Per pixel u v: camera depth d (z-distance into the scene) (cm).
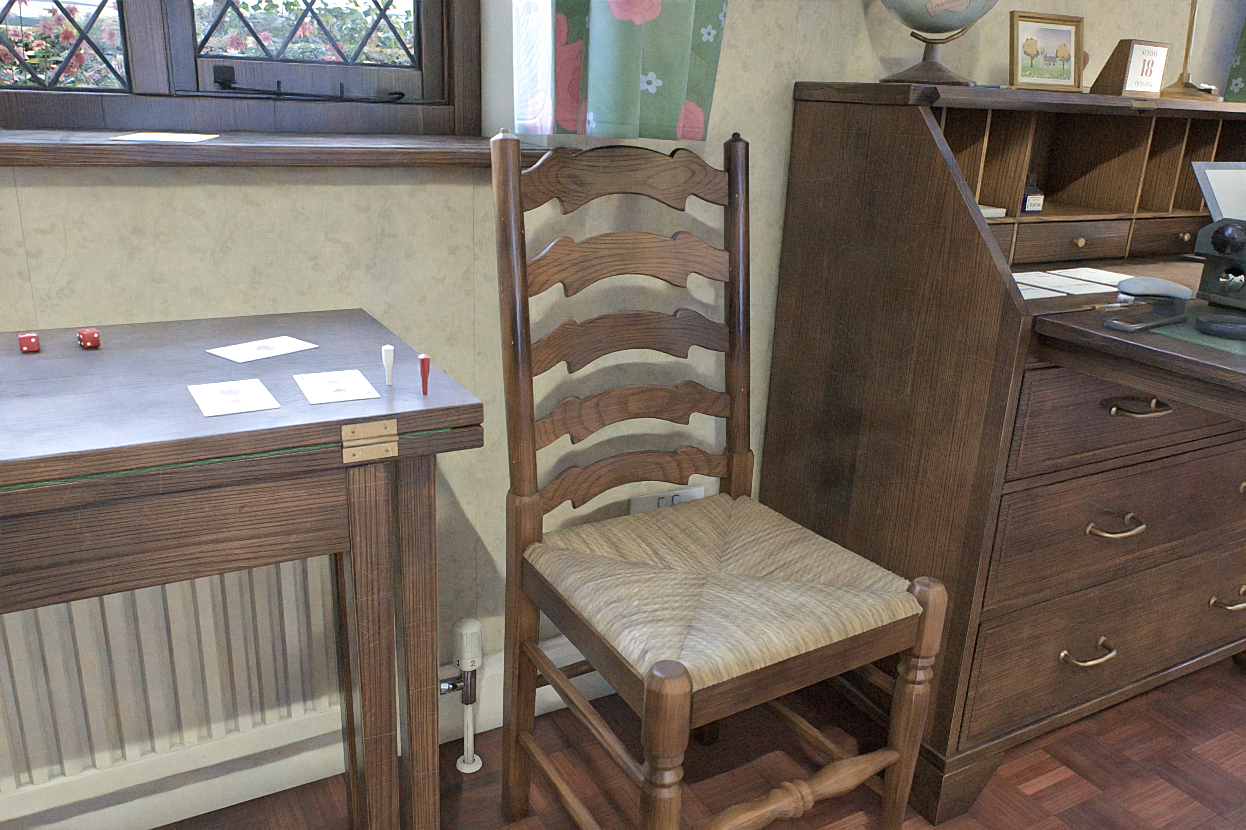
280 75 141.5
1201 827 143.9
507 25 141.8
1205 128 174.7
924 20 139.6
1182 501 149.9
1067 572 139.9
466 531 147.1
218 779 137.3
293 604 126.9
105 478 70.1
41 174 107.1
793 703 169.0
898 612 112.1
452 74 151.0
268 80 140.9
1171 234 175.2
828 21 152.1
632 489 160.3
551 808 141.8
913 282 133.5
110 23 405.9
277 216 120.5
